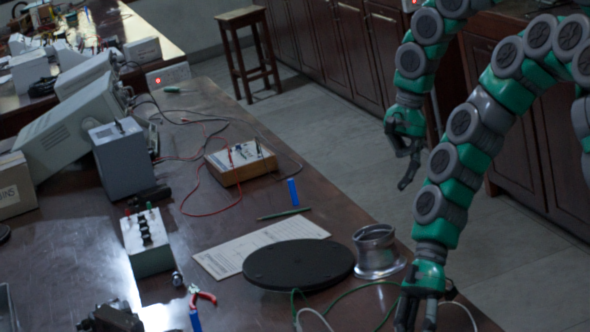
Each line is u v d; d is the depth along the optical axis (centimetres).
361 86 682.2
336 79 736.7
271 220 281.7
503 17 440.2
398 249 242.6
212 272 257.8
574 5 425.1
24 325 257.0
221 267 259.3
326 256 242.8
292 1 795.4
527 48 188.3
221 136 372.5
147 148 330.4
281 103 788.9
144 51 541.8
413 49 219.9
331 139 672.2
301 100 782.2
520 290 416.1
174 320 237.9
